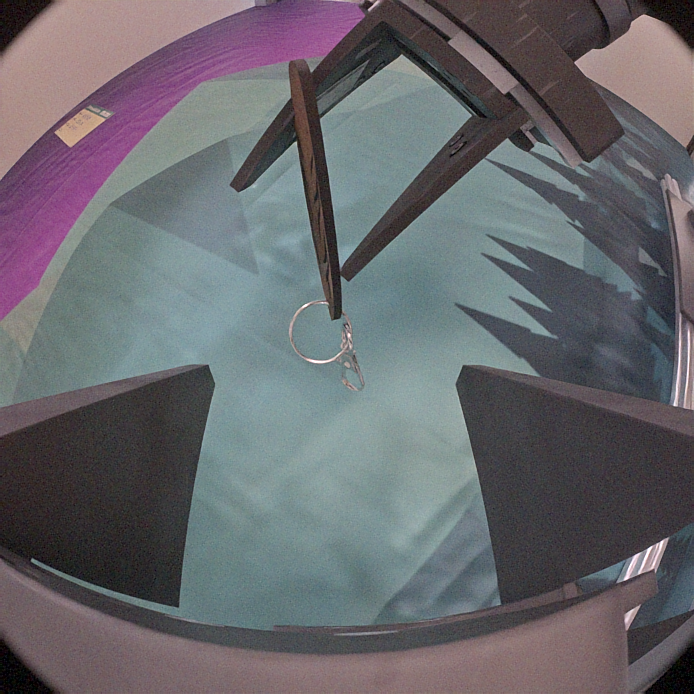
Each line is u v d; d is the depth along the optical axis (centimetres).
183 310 20.8
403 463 17.6
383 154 26.3
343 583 15.2
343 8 47.7
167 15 37.9
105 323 20.5
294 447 17.8
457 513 16.5
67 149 30.2
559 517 5.3
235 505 16.6
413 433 18.1
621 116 35.2
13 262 23.2
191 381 9.2
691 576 12.6
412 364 19.6
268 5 51.6
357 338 20.1
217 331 20.3
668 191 24.2
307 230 23.1
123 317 20.7
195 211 24.0
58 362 19.4
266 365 19.5
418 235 23.0
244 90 31.5
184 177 25.6
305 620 14.3
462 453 17.7
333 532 16.2
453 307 20.9
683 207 23.5
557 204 24.9
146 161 27.0
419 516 16.5
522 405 7.2
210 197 24.5
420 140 27.3
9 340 20.0
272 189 24.7
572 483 5.1
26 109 27.4
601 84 40.2
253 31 41.9
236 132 27.9
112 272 22.1
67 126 33.1
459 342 20.1
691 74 21.8
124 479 5.3
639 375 19.2
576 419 5.2
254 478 17.2
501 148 27.5
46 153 30.8
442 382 19.2
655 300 21.7
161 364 19.5
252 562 15.5
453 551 15.7
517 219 23.9
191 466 8.8
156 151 27.6
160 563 6.0
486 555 15.6
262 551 15.7
